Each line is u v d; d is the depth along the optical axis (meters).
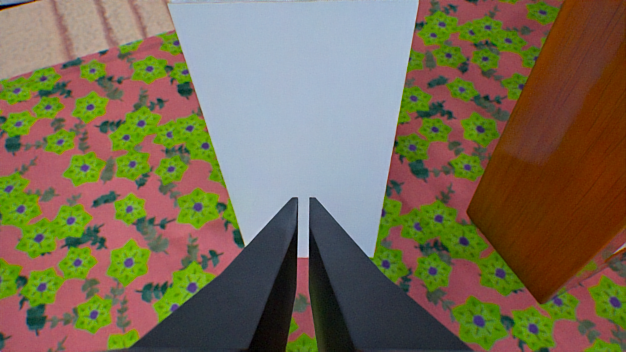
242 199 0.183
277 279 0.091
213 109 0.142
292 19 0.115
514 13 0.306
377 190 0.177
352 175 0.169
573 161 0.157
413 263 0.222
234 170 0.167
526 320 0.208
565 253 0.180
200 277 0.222
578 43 0.137
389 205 0.238
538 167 0.173
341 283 0.088
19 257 0.229
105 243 0.232
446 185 0.243
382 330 0.076
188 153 0.258
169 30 0.308
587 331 0.205
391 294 0.085
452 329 0.207
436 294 0.214
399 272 0.220
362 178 0.171
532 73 0.157
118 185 0.248
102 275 0.224
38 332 0.211
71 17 0.317
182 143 0.261
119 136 0.265
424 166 0.249
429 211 0.236
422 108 0.269
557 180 0.167
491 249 0.225
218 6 0.113
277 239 0.103
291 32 0.118
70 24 0.313
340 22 0.116
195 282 0.220
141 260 0.227
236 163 0.164
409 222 0.233
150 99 0.278
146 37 0.305
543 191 0.176
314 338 0.206
